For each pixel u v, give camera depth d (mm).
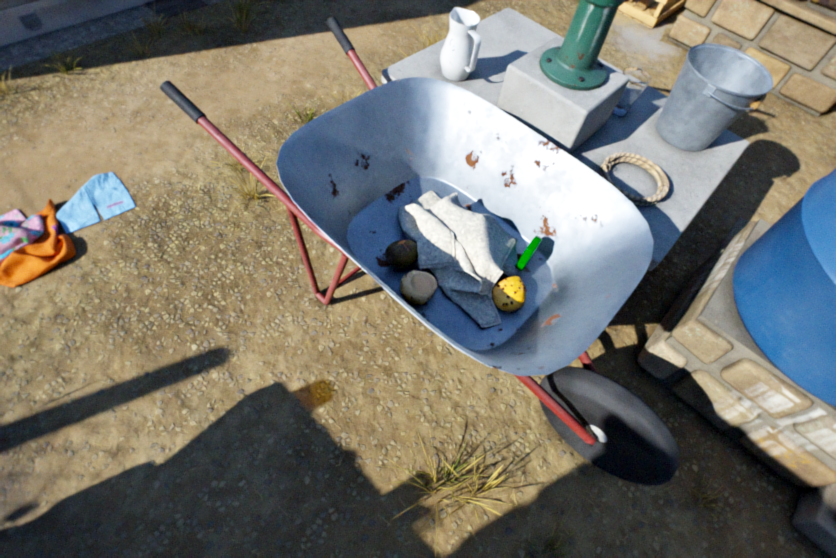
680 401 1423
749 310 1143
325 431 1245
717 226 1884
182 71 2024
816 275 957
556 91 1225
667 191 1262
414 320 1469
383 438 1253
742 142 1483
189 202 1624
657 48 2656
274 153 1810
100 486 1110
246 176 1725
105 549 1042
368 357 1380
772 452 1265
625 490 1254
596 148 1374
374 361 1375
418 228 1140
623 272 963
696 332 1197
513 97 1323
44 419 1177
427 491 1192
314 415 1265
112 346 1304
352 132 1133
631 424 1001
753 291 1133
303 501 1145
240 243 1553
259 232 1588
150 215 1572
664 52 2643
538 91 1252
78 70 1944
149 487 1121
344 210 1173
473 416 1318
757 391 1170
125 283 1418
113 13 2205
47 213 1506
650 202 1252
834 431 1085
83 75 1930
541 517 1190
